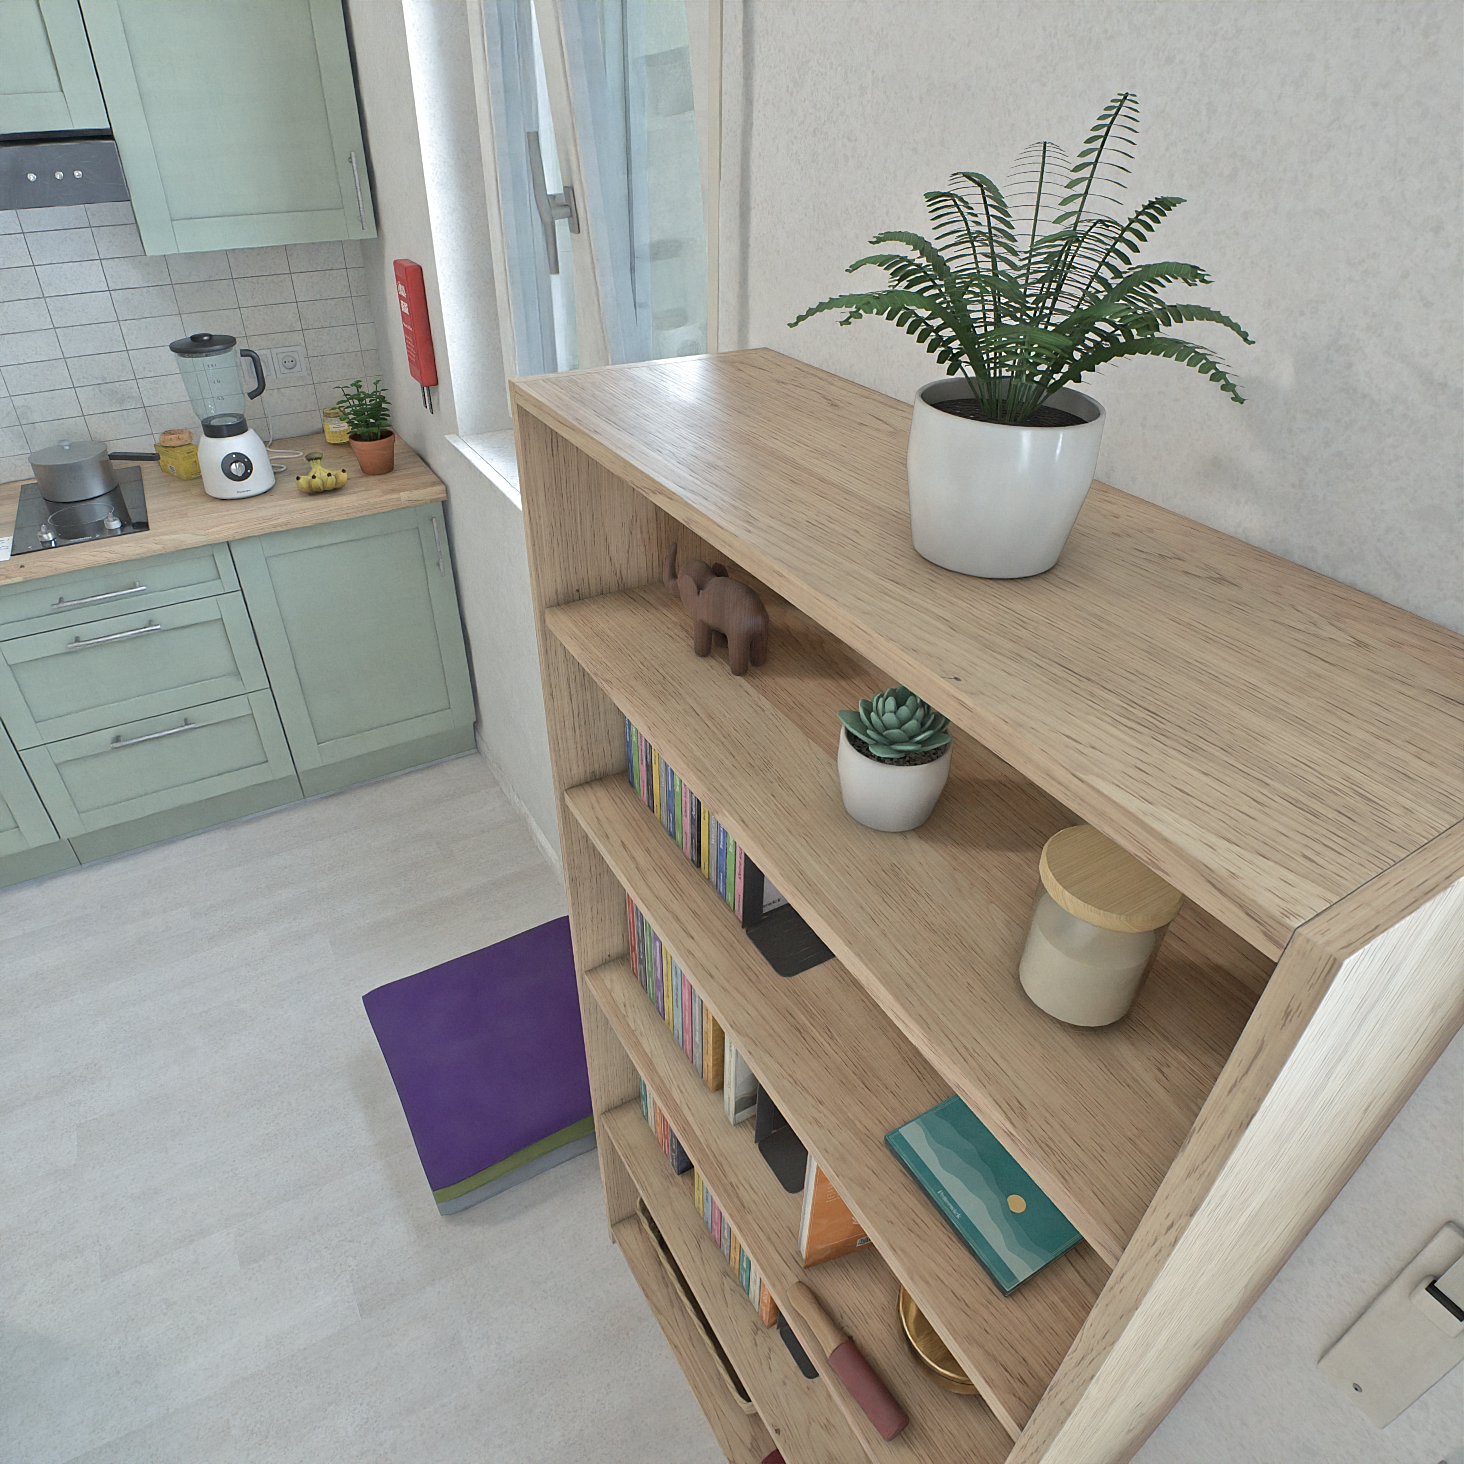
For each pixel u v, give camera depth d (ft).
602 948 4.248
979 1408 2.837
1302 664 1.490
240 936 7.651
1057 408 1.772
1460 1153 1.886
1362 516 1.731
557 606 3.225
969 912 2.070
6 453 7.819
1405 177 1.505
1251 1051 1.111
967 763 2.525
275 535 7.517
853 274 2.786
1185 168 1.829
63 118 6.159
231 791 8.644
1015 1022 1.827
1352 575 1.778
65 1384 4.900
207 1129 6.217
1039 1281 2.166
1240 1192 1.367
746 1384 3.855
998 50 2.120
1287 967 1.036
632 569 3.318
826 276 2.897
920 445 1.659
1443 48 1.401
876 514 1.969
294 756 8.569
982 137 2.234
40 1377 4.920
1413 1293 1.992
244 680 7.977
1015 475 1.572
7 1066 6.549
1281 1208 1.708
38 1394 4.850
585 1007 4.396
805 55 2.685
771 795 2.397
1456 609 1.632
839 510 1.983
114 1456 4.636
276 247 8.103
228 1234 5.639
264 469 7.629
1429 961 1.232
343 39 6.748
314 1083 6.542
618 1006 4.103
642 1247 5.447
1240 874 1.084
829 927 2.030
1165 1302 1.551
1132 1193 1.538
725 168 3.195
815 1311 3.004
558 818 3.778
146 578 7.196
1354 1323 2.201
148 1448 4.677
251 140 6.801
